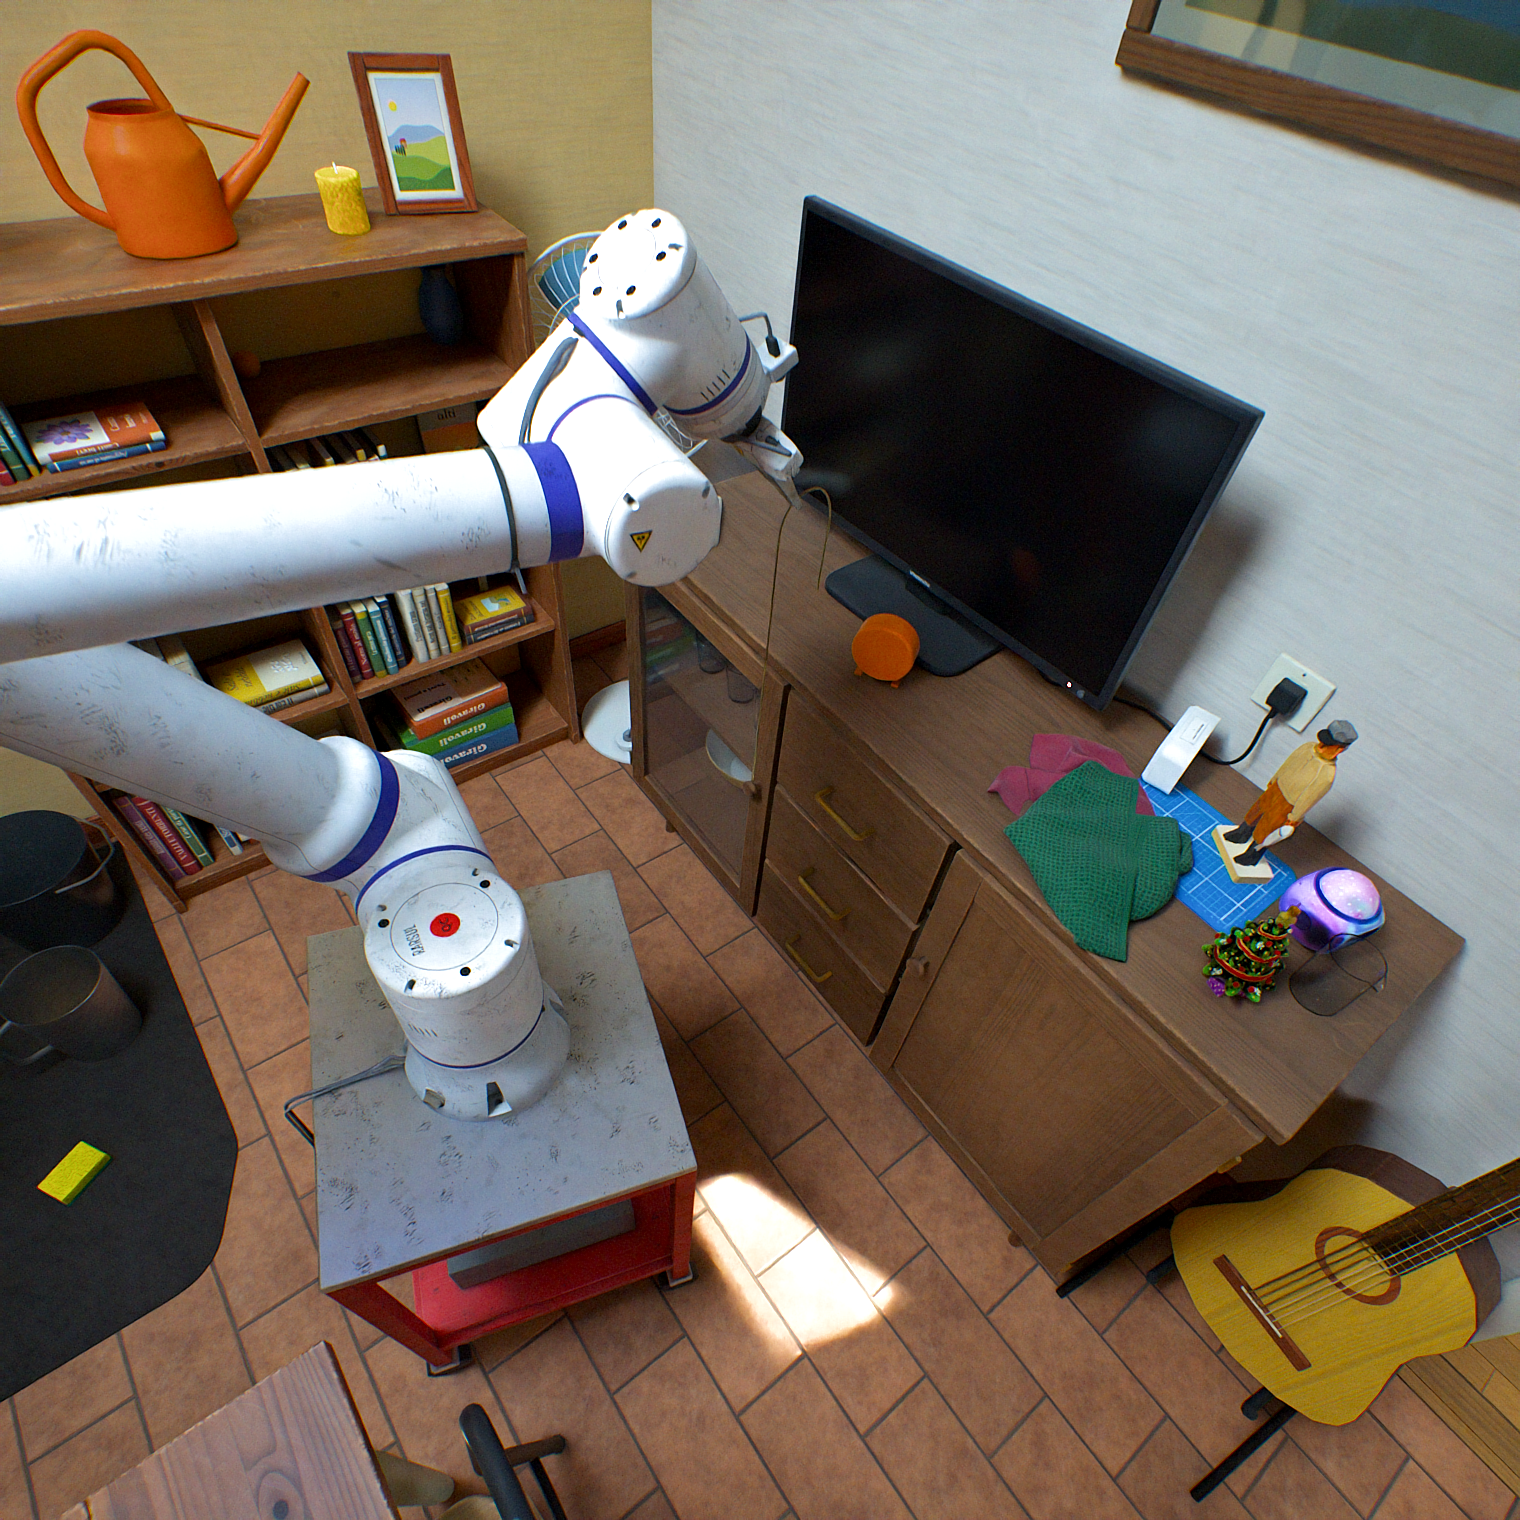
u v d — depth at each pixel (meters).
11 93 1.205
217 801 0.794
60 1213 1.525
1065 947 1.089
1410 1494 1.452
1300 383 1.024
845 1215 1.651
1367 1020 1.029
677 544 0.672
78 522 0.502
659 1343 1.490
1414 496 0.981
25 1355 1.392
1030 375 1.081
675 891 2.083
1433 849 1.127
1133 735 1.309
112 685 0.693
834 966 1.631
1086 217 1.140
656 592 1.696
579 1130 1.042
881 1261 1.606
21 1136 1.597
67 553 0.497
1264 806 1.100
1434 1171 1.328
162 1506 0.737
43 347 1.377
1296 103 0.899
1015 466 1.157
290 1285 1.493
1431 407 0.935
